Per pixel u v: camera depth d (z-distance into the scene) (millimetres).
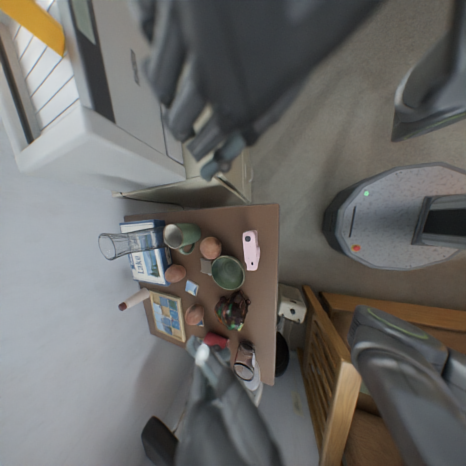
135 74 208
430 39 555
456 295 696
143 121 224
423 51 568
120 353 538
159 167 260
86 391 434
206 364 125
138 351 616
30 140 250
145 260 443
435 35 548
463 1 53
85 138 162
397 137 213
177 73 77
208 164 124
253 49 55
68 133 166
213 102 72
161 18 58
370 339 169
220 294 415
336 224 634
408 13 560
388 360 138
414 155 645
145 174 290
